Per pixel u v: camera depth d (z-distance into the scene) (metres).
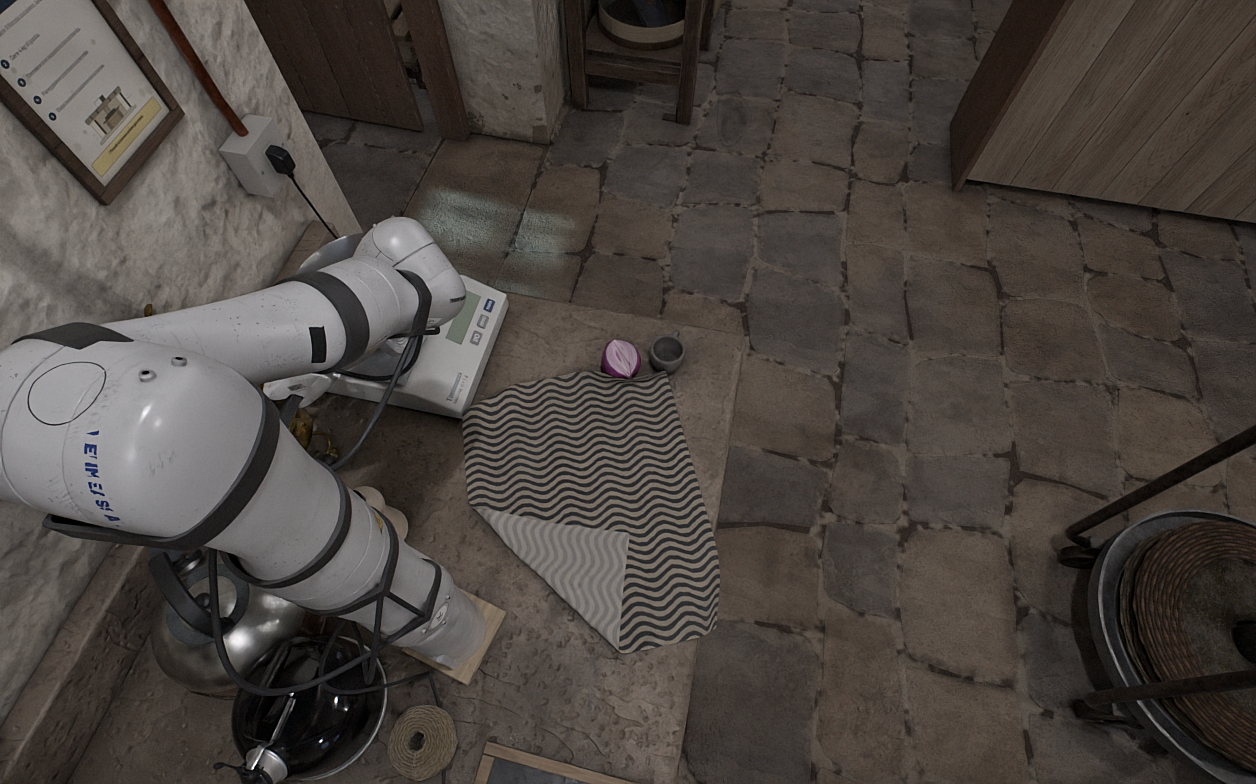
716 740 1.594
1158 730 1.422
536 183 2.526
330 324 0.445
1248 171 2.193
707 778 1.556
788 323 2.208
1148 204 2.382
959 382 2.101
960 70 2.888
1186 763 1.417
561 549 1.011
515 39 2.250
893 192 2.516
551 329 1.217
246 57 0.979
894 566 1.808
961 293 2.278
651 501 1.053
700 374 1.172
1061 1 1.896
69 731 0.841
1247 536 1.568
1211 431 2.023
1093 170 2.312
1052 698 1.648
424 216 2.431
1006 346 2.171
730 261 2.340
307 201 1.080
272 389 0.717
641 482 1.069
